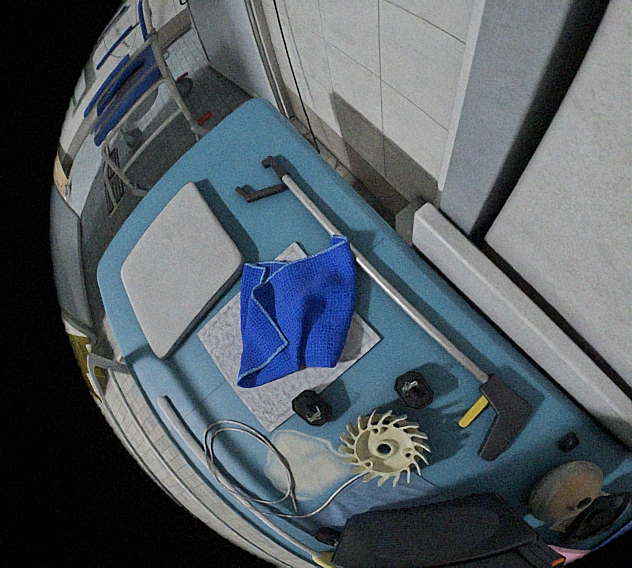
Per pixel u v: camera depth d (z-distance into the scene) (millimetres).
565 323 475
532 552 170
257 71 1134
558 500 333
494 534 249
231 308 522
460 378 509
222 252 539
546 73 219
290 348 480
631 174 225
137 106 806
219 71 1426
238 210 595
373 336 525
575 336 476
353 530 309
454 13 389
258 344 483
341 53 689
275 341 480
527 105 249
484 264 479
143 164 1238
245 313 511
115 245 540
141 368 445
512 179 440
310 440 451
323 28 662
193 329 501
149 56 842
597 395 418
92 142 1300
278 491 397
